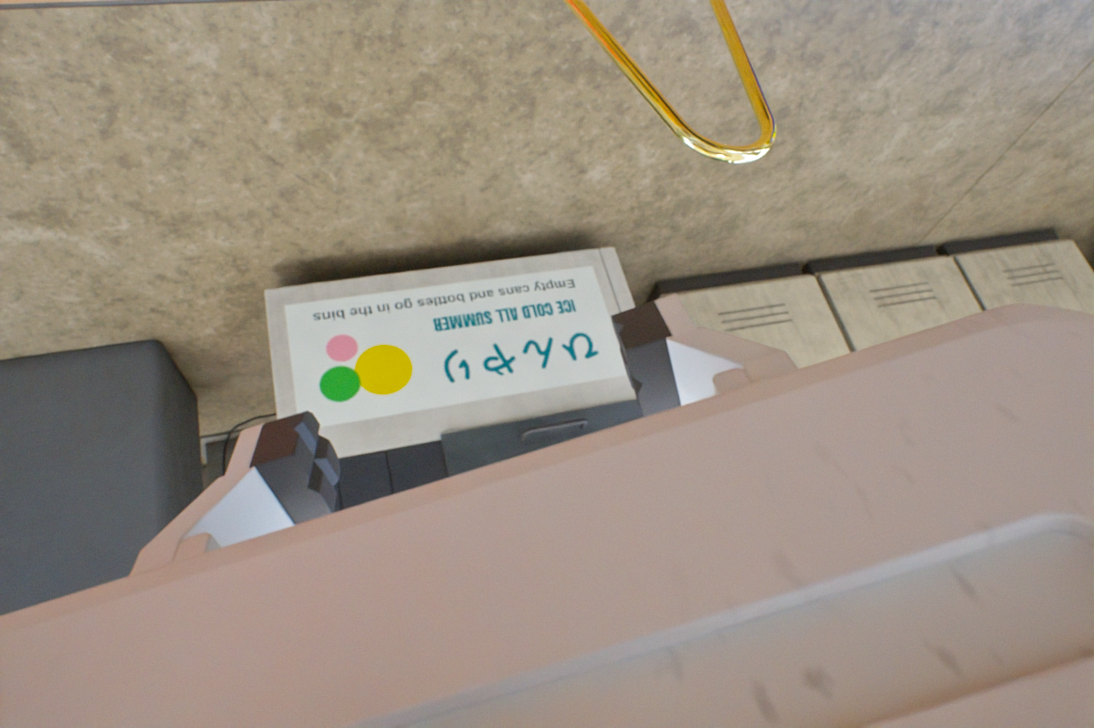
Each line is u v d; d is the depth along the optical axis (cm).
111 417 152.3
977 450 8.9
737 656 7.9
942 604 7.7
